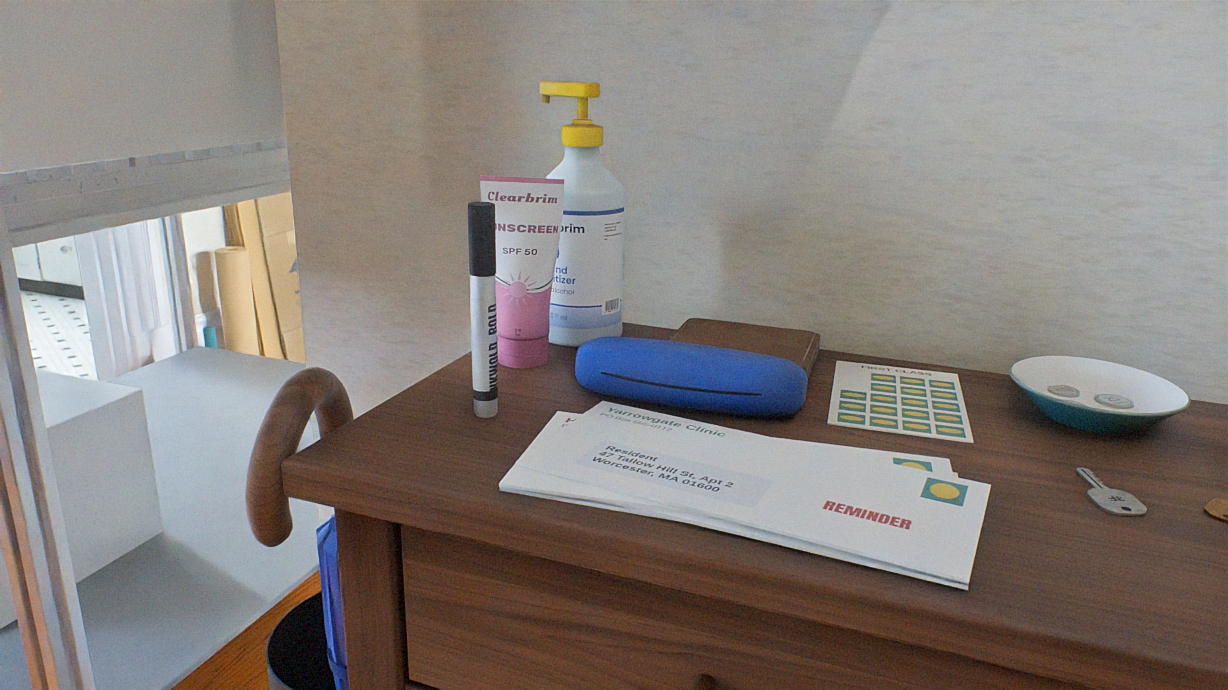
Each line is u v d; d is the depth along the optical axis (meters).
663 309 0.811
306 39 0.865
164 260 2.319
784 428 0.574
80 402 1.368
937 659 0.421
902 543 0.427
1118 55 0.631
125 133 0.919
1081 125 0.651
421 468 0.507
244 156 1.090
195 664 1.195
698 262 0.786
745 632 0.455
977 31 0.658
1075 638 0.375
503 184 0.645
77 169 0.880
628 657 0.486
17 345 0.855
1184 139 0.631
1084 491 0.501
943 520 0.449
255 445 0.519
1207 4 0.604
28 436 0.885
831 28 0.693
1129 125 0.640
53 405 1.354
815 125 0.718
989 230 0.694
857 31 0.687
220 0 1.015
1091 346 0.691
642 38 0.748
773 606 0.421
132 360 2.418
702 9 0.724
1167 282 0.660
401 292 0.910
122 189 0.943
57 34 0.836
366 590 0.541
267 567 1.412
